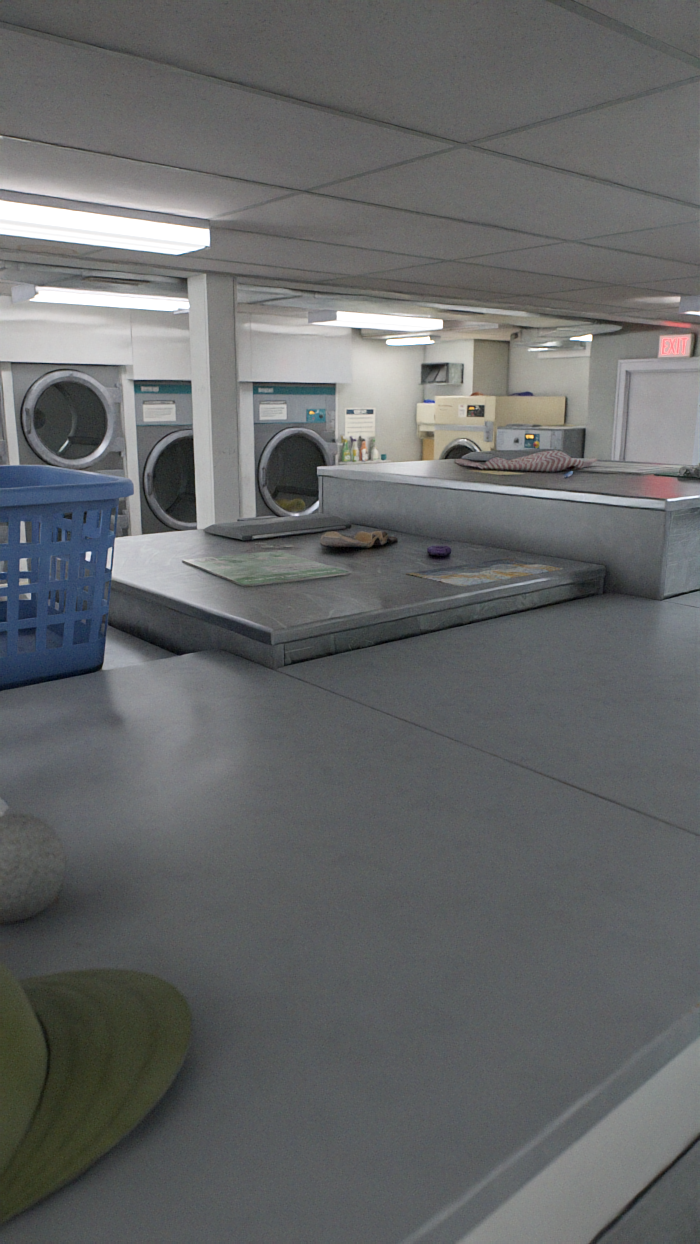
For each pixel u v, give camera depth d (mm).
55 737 940
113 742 926
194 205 2656
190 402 7694
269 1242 377
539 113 1801
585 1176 483
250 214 2784
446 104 1747
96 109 1776
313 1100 453
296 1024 508
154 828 740
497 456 2437
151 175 2302
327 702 1050
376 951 576
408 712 1017
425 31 1401
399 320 7710
